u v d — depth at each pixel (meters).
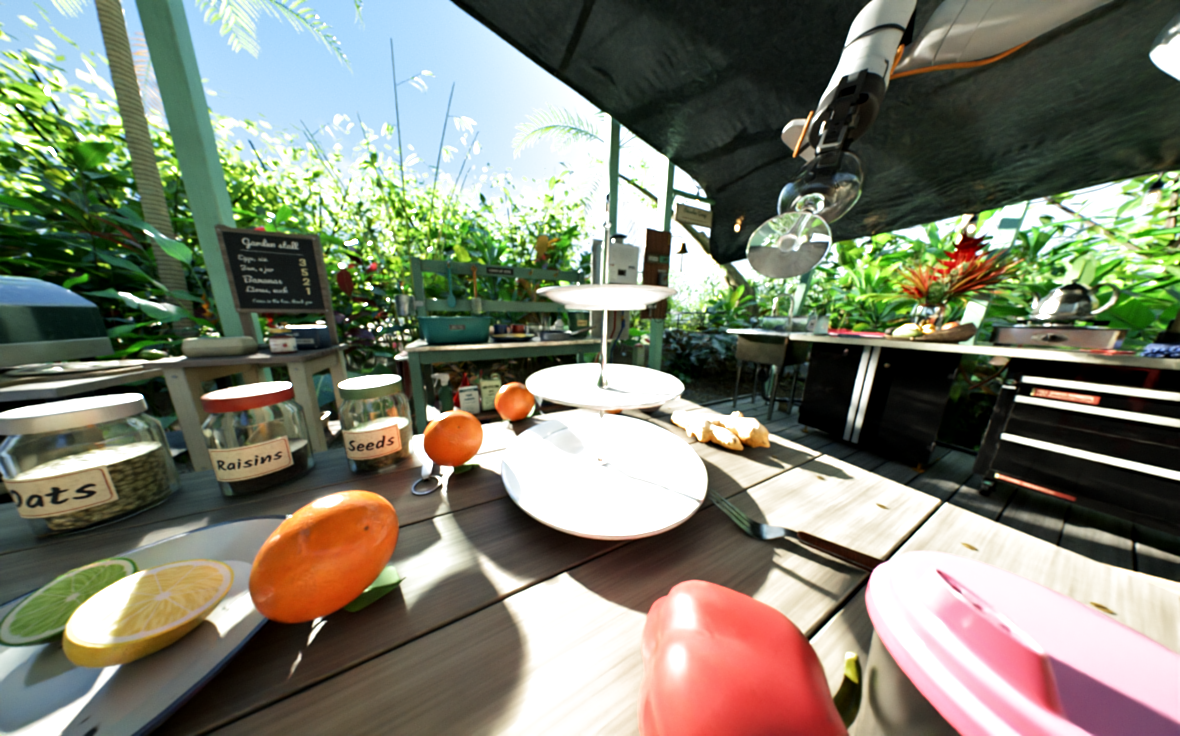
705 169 2.049
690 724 0.090
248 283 1.167
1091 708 0.065
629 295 0.242
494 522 0.258
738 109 1.538
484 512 0.271
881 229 2.278
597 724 0.131
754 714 0.088
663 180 2.129
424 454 0.354
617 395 0.293
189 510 0.270
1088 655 0.075
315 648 0.160
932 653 0.082
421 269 1.440
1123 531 1.198
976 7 0.332
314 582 0.149
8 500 0.733
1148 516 1.065
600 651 0.160
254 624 0.161
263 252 1.169
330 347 1.249
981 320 1.956
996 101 1.204
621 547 0.232
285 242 1.193
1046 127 1.290
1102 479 1.137
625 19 1.236
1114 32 0.937
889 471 1.647
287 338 1.040
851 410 1.857
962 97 1.217
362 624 0.173
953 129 1.359
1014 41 0.329
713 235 3.032
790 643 0.106
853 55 0.380
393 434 0.340
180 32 1.036
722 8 1.106
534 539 0.239
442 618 0.177
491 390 1.409
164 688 0.140
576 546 0.232
